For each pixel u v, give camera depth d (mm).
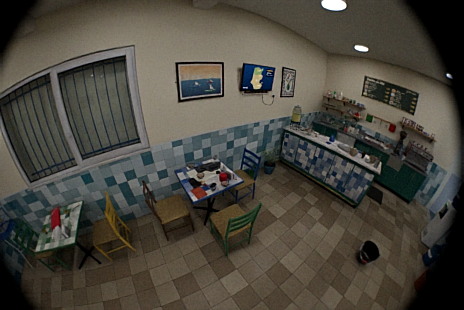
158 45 1283
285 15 1512
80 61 897
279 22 1829
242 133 2552
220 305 1081
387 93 2024
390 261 946
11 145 627
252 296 1155
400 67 1459
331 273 1196
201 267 1487
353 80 2750
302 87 2969
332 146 2268
